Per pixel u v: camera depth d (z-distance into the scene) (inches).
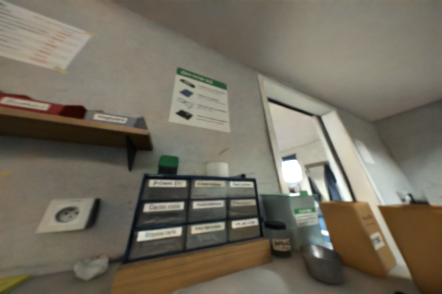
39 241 10.95
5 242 10.27
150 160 17.05
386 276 9.83
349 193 44.04
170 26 29.25
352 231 11.15
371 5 26.13
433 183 52.14
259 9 26.60
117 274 7.78
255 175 23.25
